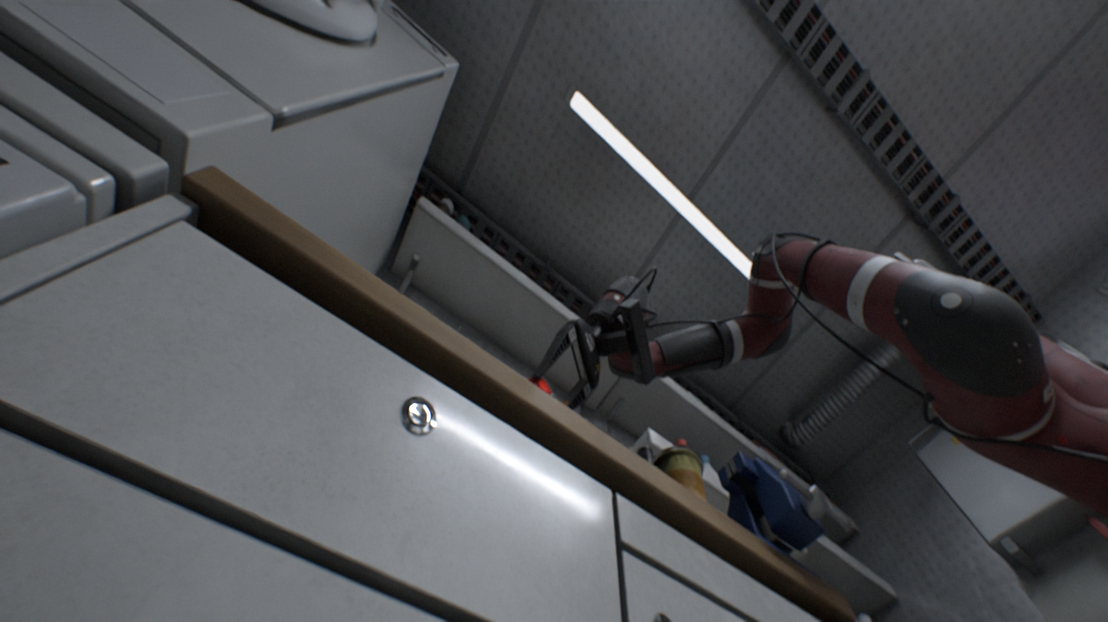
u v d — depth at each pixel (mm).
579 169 1470
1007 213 1531
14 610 143
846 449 2072
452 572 250
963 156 1440
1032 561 1367
